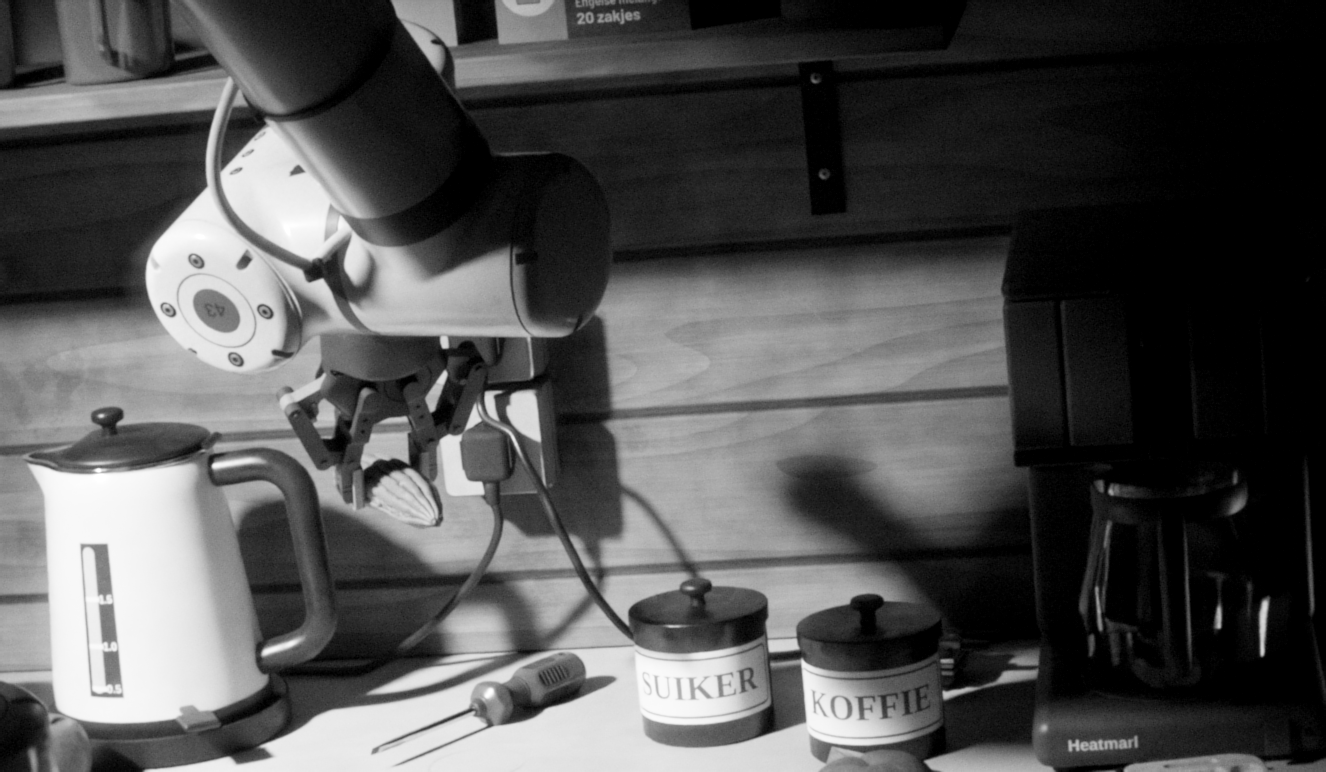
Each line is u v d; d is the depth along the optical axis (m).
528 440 2.277
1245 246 1.967
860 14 2.052
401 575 2.375
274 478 2.190
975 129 2.243
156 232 2.341
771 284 2.288
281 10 1.510
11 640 2.431
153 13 2.089
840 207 2.264
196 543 2.178
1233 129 2.218
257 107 1.578
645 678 2.126
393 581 2.376
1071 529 2.123
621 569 2.350
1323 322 2.240
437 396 2.340
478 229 1.651
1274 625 2.126
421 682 2.322
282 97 1.555
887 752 1.839
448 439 2.285
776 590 2.338
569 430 2.332
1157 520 1.946
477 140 1.647
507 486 2.287
